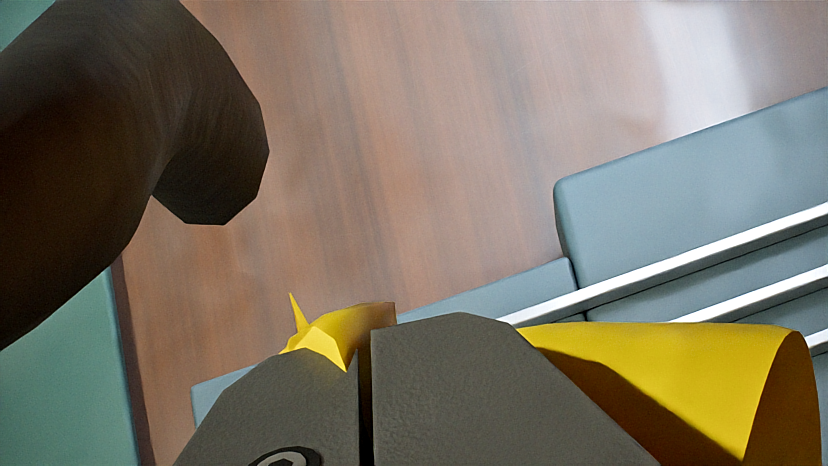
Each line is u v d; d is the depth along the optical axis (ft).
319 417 0.613
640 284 1.999
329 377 0.636
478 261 2.164
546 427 0.577
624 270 2.024
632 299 2.008
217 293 2.188
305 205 2.223
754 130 2.077
